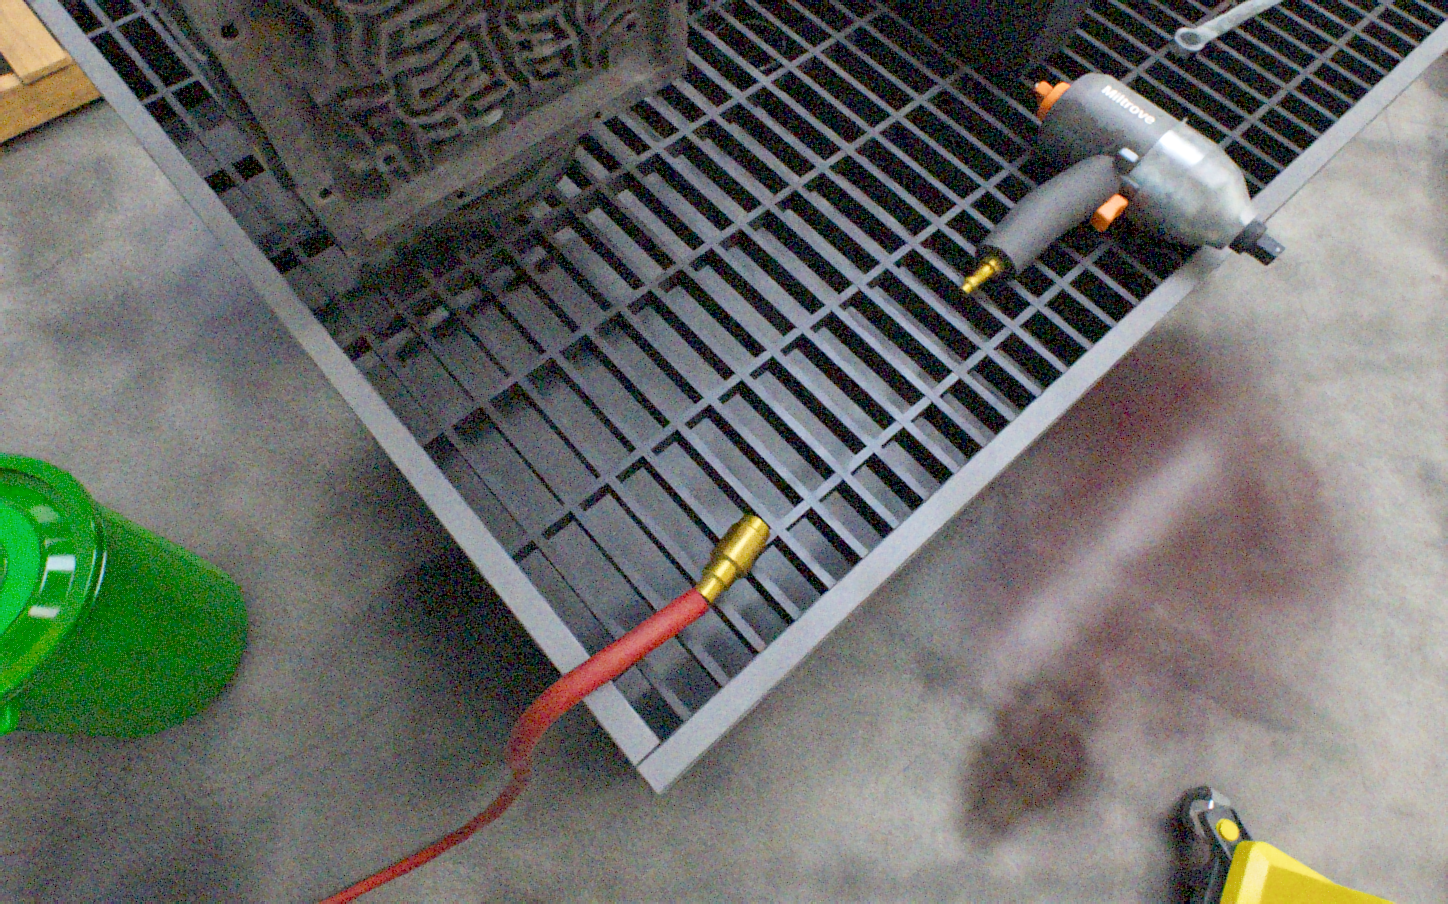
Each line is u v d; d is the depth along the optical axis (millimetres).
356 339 547
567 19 468
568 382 557
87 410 1374
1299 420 1464
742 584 610
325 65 387
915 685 1236
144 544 1006
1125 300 589
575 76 505
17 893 1075
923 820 1157
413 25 399
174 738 1162
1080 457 1414
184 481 1327
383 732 1177
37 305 1457
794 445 546
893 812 1160
